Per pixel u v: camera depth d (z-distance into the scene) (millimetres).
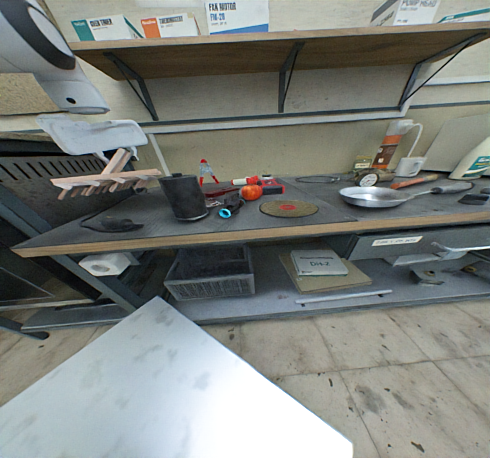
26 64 230
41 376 685
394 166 887
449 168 652
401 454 460
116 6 484
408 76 639
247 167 833
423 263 909
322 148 797
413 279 796
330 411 543
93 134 357
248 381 213
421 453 459
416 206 362
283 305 720
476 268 775
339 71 615
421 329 760
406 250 413
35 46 214
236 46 442
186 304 758
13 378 685
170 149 752
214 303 753
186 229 327
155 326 291
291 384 611
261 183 572
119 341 271
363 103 687
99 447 171
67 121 325
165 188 294
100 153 382
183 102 643
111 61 470
